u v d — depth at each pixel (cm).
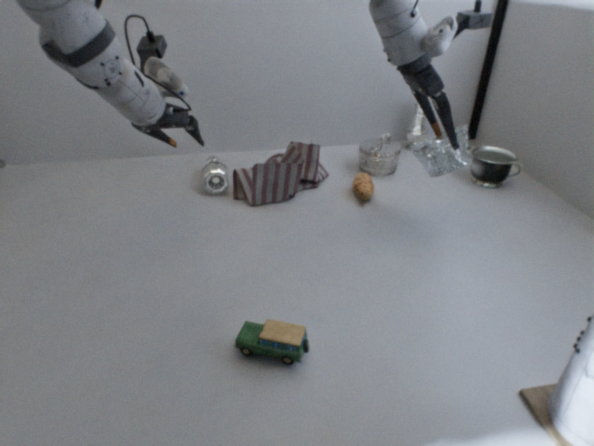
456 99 127.3
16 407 52.2
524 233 86.9
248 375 56.5
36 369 57.1
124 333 62.8
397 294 70.6
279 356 57.4
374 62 117.0
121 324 64.3
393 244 83.2
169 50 106.2
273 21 106.8
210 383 55.4
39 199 98.1
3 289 71.0
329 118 123.4
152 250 81.0
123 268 76.1
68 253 79.9
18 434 49.2
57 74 104.6
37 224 88.7
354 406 52.6
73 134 113.0
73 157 116.2
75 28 47.1
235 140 121.9
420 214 93.3
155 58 69.5
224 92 114.1
